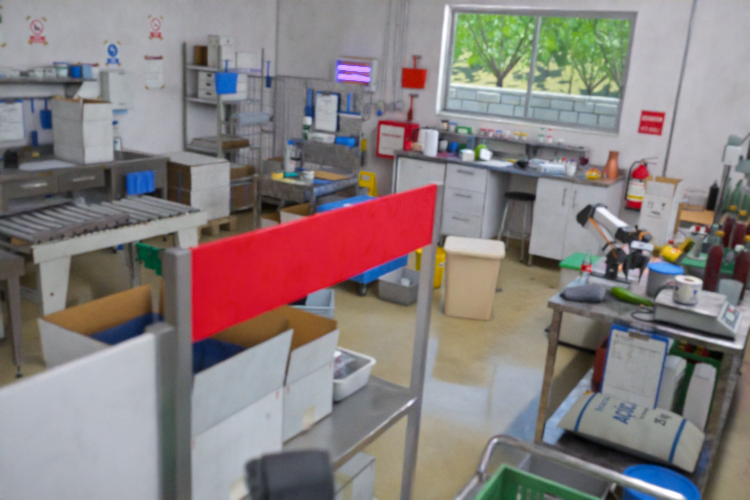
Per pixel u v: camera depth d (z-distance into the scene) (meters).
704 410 3.347
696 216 5.747
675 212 4.165
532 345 4.819
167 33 6.967
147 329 0.989
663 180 4.215
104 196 6.726
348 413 1.837
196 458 1.306
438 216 1.825
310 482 0.744
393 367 4.334
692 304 2.837
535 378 4.324
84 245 4.044
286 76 8.273
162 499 1.053
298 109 8.287
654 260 3.810
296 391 1.671
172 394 1.025
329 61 8.017
